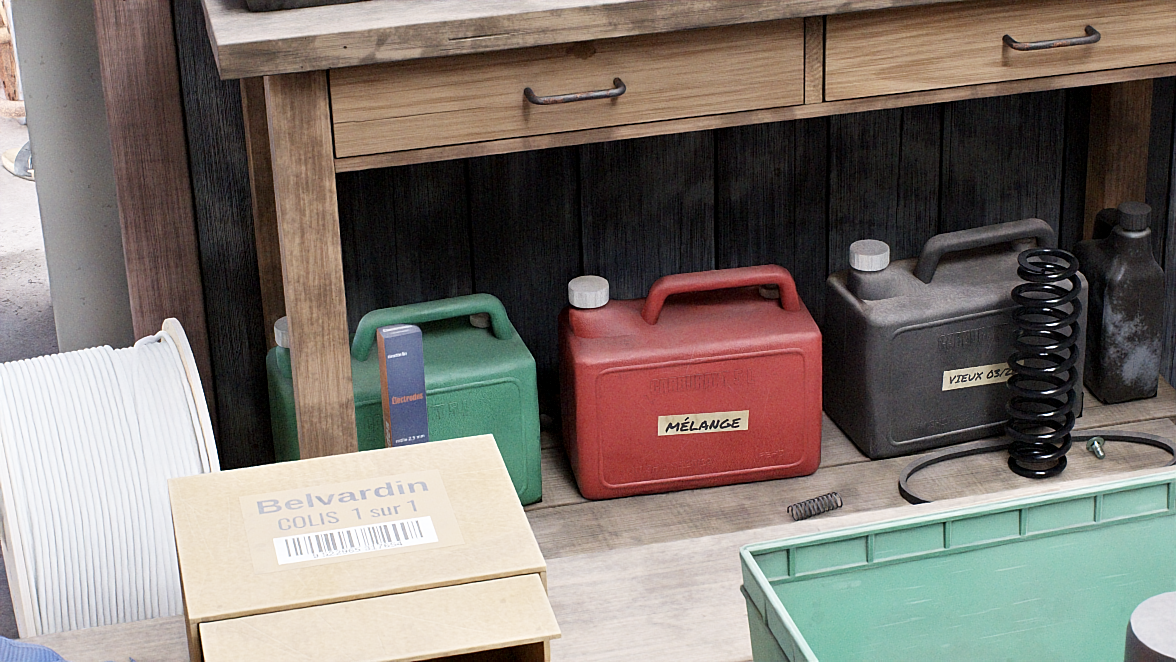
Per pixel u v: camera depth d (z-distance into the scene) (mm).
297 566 1384
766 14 2541
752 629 1321
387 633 1330
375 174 3057
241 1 2533
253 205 2987
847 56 2627
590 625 1557
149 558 2771
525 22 2484
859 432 3036
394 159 2562
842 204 3228
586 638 1544
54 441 2751
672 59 2582
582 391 2893
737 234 3210
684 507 2943
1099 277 3090
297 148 2528
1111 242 3079
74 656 1543
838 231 3244
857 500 2945
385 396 2720
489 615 1343
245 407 3154
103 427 2769
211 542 1411
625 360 2881
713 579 1601
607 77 2574
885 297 2982
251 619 1344
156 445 2779
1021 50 2635
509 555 1388
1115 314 3077
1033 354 2974
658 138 3127
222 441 3168
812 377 2935
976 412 3042
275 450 2960
